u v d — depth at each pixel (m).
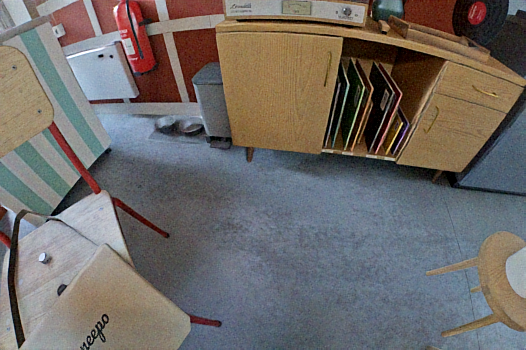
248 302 0.671
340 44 0.551
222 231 0.865
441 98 0.586
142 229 0.863
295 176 1.053
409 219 0.857
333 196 0.966
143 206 0.946
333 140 0.878
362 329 0.579
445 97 0.579
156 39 1.032
